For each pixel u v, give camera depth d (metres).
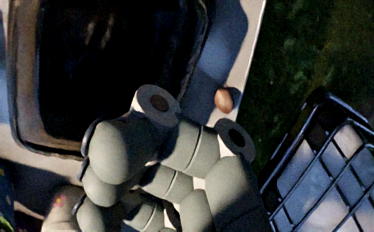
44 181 0.351
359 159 1.161
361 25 1.341
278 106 1.519
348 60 1.501
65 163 0.344
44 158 0.326
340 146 1.290
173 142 0.110
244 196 0.100
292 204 1.575
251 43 0.325
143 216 0.147
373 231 0.965
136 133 0.095
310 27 1.230
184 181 0.139
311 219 1.402
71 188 0.365
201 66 0.323
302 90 1.510
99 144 0.087
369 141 1.339
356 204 1.089
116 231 0.446
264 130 1.610
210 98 0.359
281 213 1.652
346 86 1.671
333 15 1.224
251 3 0.290
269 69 1.318
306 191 1.484
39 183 0.350
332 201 1.280
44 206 0.384
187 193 0.140
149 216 0.148
